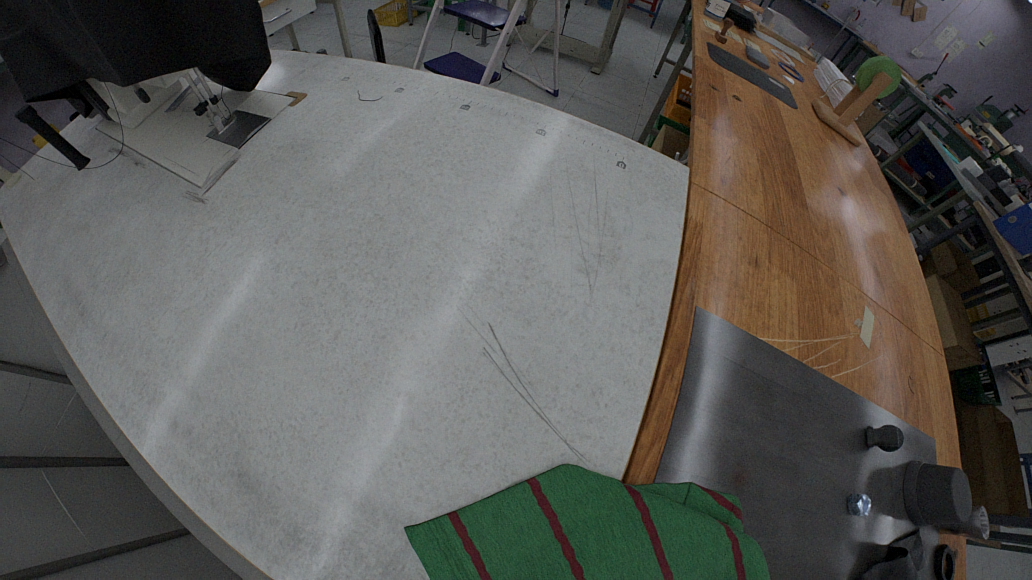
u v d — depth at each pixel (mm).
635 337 259
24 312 295
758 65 621
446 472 204
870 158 532
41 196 258
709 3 724
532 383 236
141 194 275
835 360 268
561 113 375
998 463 578
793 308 290
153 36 158
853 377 261
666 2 3136
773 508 200
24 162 935
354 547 173
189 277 239
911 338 298
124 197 271
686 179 350
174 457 174
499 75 1252
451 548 180
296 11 809
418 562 175
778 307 288
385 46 1790
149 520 472
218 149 310
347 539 175
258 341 225
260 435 196
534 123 360
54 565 215
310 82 377
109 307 212
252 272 249
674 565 169
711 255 305
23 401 304
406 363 233
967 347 696
